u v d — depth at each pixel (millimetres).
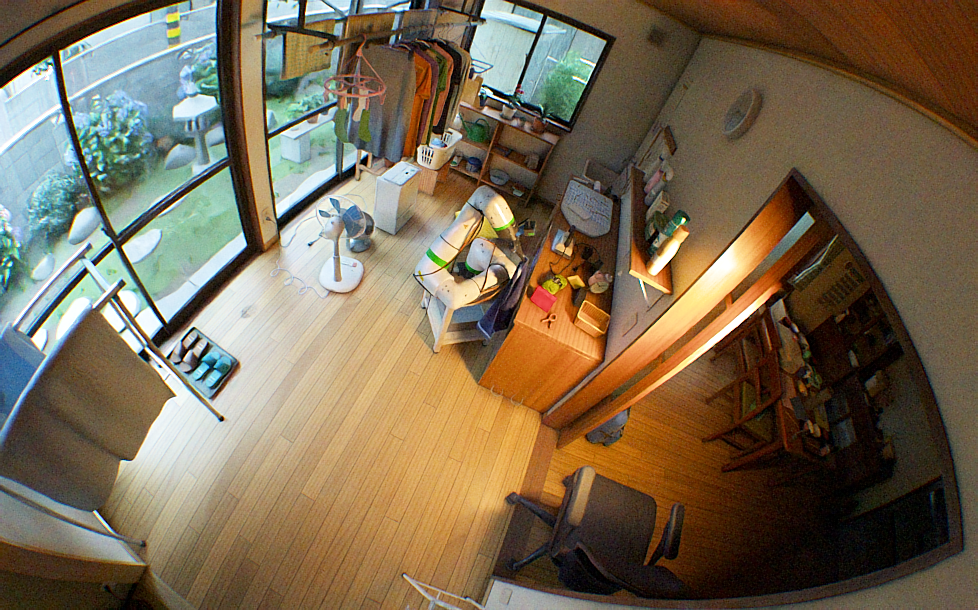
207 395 1598
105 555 625
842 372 2765
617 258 2296
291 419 1725
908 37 183
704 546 1868
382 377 2077
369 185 3181
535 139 3394
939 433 194
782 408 1986
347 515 1515
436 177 3181
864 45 348
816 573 1770
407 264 2708
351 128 2013
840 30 386
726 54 1562
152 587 809
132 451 928
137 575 777
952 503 121
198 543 1102
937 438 194
